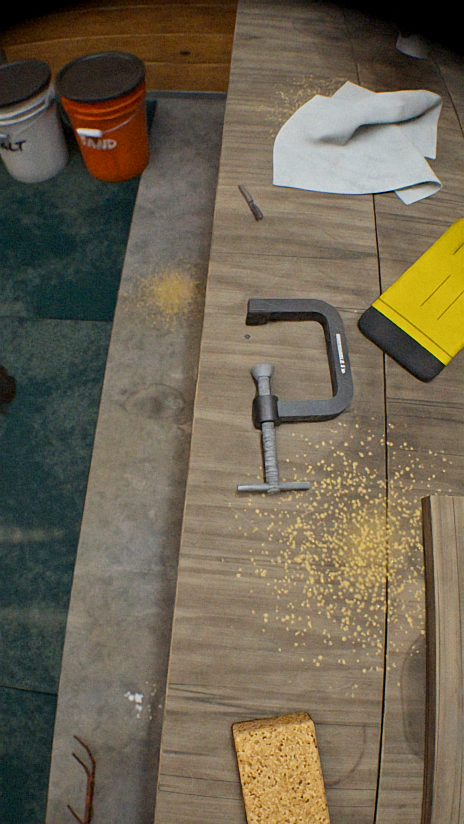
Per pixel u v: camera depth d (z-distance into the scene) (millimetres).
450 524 357
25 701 1164
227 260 445
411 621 357
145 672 1182
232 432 399
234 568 370
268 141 488
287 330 424
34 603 1230
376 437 396
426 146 486
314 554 372
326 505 381
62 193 1592
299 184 468
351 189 466
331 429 399
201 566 370
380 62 537
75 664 1188
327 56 537
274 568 369
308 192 467
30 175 1569
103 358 1413
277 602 363
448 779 308
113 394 1382
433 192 467
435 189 467
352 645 353
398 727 337
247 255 446
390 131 480
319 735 337
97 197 1582
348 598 363
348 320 426
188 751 335
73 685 1174
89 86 1261
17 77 1292
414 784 325
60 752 1130
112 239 1530
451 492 384
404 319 418
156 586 1238
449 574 348
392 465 390
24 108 1296
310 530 377
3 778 1112
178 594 365
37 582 1244
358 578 366
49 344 1429
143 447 1338
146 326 1440
